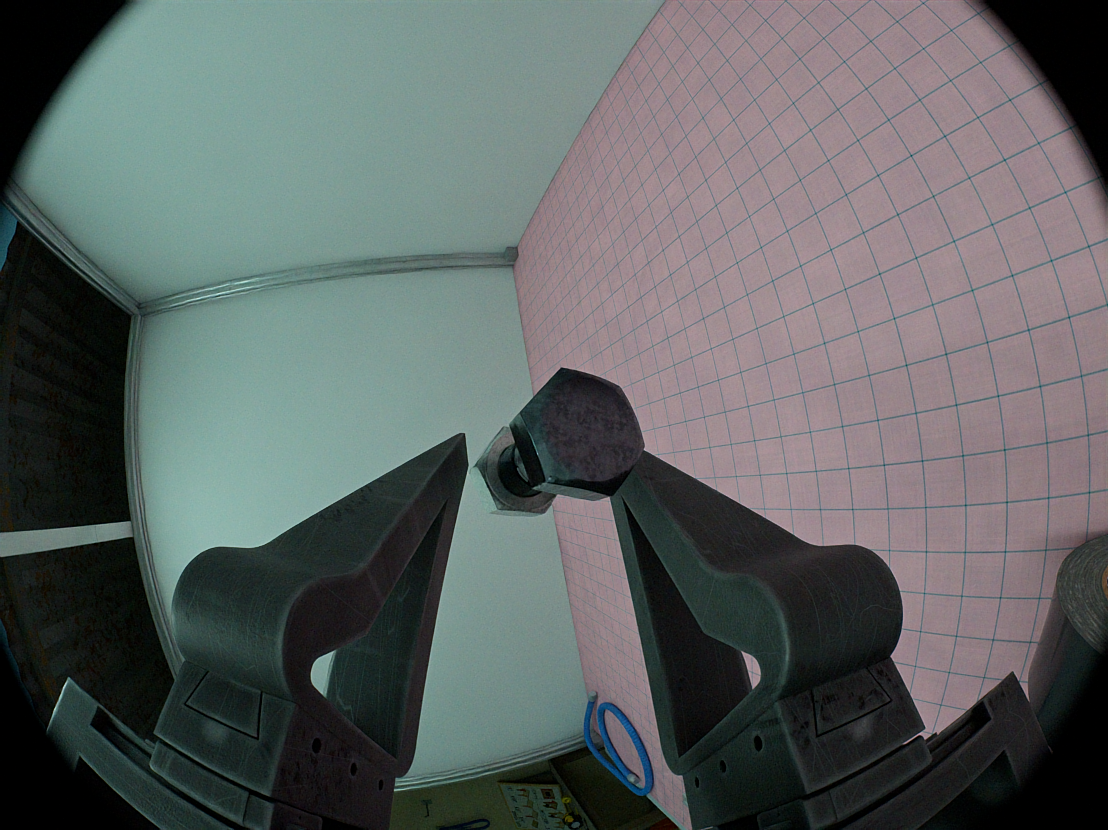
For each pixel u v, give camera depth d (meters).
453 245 0.852
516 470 0.090
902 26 0.097
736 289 0.341
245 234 0.567
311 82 0.321
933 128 0.124
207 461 0.651
